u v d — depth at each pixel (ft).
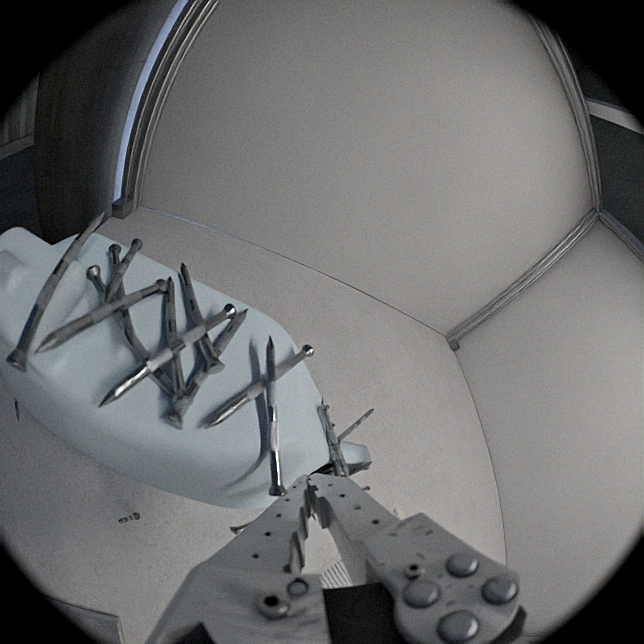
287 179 0.977
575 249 1.094
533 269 1.469
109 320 0.192
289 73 0.531
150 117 0.496
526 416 1.334
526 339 1.523
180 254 0.911
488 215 1.129
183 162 0.794
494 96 0.485
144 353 0.186
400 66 0.483
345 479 0.259
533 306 1.504
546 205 0.961
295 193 1.046
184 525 0.388
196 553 0.350
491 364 1.800
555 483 0.844
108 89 0.790
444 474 1.046
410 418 1.163
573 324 1.109
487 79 0.414
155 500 0.387
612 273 0.736
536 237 1.215
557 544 0.501
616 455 0.440
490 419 1.639
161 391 0.195
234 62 0.440
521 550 0.747
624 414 0.493
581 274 1.049
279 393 0.282
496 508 1.126
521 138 0.635
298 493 0.234
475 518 0.948
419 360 1.603
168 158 0.752
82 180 1.663
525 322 1.561
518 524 0.933
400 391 1.251
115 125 1.288
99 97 0.807
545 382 1.263
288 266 1.334
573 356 1.068
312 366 0.995
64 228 2.107
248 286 1.052
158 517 0.361
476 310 1.971
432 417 1.292
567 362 1.111
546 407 1.191
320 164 0.925
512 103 0.474
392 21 0.273
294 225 1.204
